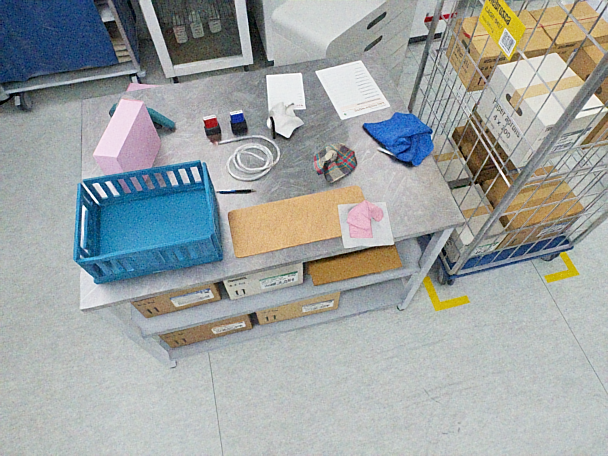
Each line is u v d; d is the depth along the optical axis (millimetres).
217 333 2038
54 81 2896
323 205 1507
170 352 2049
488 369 2148
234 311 1739
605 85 1445
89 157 1617
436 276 2401
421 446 1975
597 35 1708
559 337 2230
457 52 1774
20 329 2244
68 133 2925
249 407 2057
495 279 2393
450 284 2310
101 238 1429
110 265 1379
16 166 2782
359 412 2047
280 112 1683
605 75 1088
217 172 1583
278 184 1556
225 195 1531
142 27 3346
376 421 2027
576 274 2409
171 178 1568
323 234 1448
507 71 1498
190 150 1635
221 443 1979
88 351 2188
